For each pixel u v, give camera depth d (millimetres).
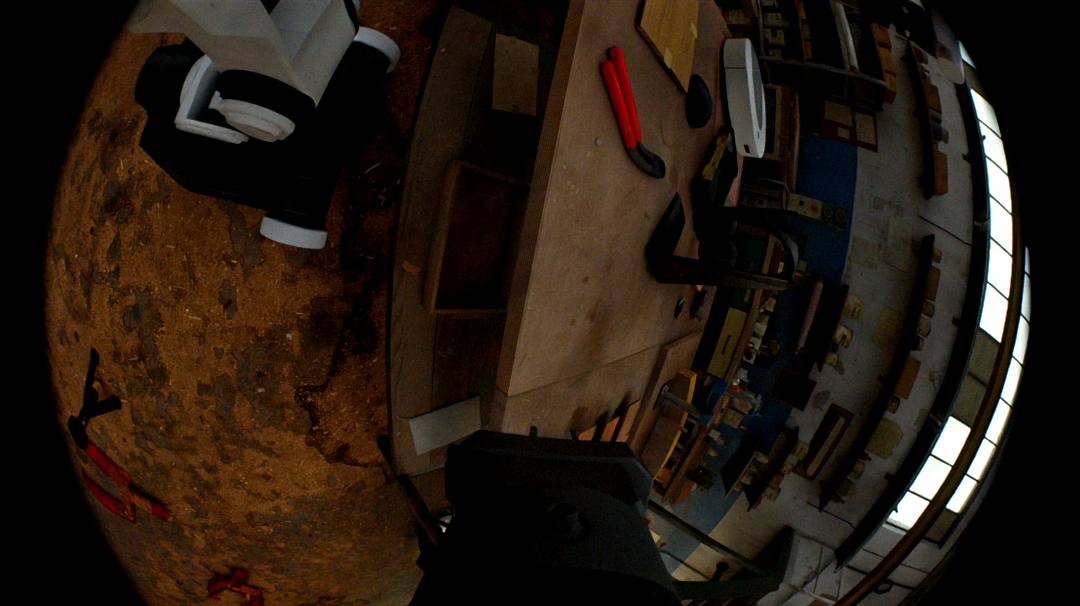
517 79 778
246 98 163
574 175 307
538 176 300
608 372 504
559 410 438
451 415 1035
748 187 1706
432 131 694
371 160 811
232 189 447
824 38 1271
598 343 448
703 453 2014
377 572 1326
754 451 2097
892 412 1159
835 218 1497
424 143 693
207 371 580
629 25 282
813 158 1787
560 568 55
